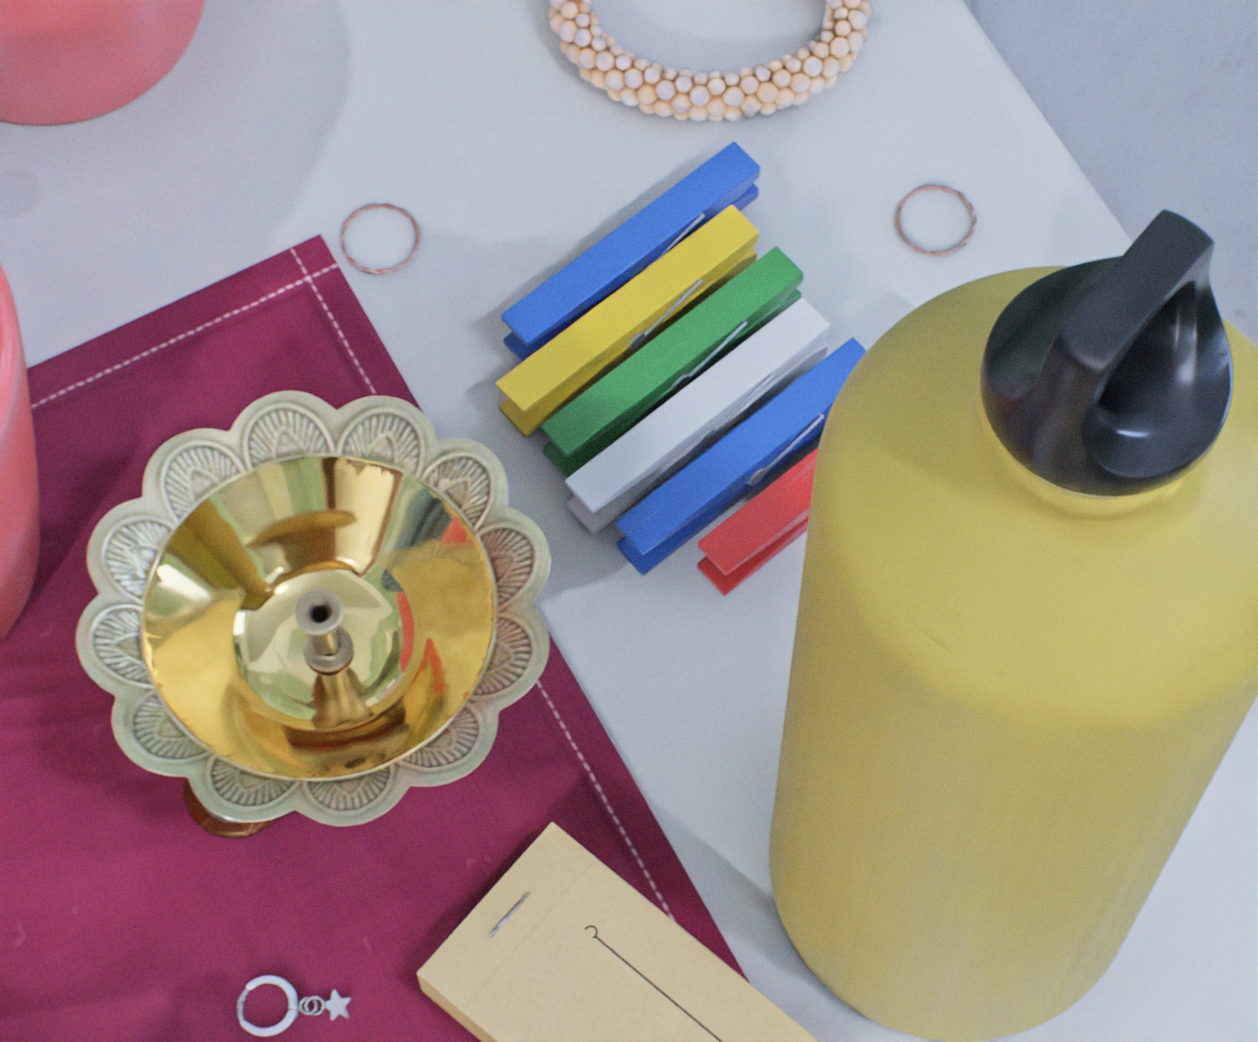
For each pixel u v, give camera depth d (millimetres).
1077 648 427
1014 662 429
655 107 700
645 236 672
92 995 616
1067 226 693
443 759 585
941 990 574
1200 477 427
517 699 589
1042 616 427
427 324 683
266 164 701
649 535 641
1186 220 394
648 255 671
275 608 625
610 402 654
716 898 625
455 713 594
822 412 653
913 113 706
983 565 428
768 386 664
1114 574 425
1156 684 430
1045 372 393
